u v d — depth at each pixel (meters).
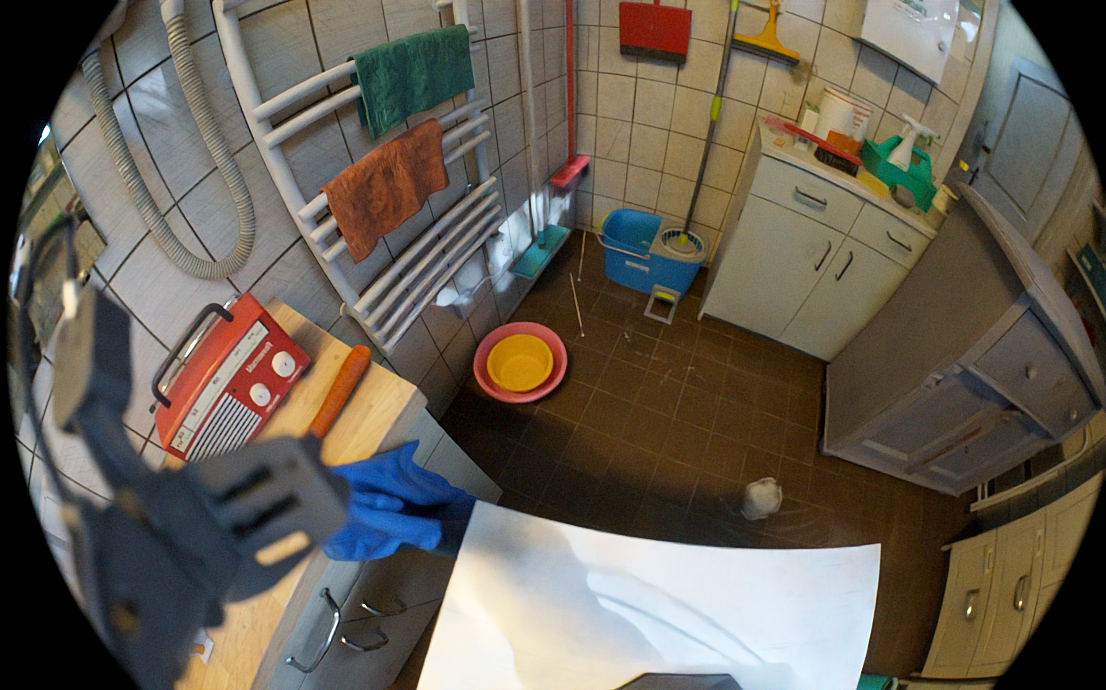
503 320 1.414
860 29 0.451
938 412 0.621
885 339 0.800
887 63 0.518
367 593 0.395
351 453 0.312
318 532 0.094
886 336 0.798
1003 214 0.658
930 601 0.528
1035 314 0.221
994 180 0.695
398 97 0.436
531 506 1.015
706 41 0.832
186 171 0.227
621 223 1.570
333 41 0.335
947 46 0.260
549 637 0.225
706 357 1.337
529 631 0.229
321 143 0.434
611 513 0.998
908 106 0.577
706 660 0.199
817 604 0.213
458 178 0.828
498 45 0.695
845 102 0.617
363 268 0.653
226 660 0.118
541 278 1.599
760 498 0.986
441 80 0.503
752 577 0.246
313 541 0.093
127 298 0.188
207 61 0.166
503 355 1.298
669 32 0.821
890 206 0.648
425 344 0.968
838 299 0.991
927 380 0.549
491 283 1.213
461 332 1.139
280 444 0.091
